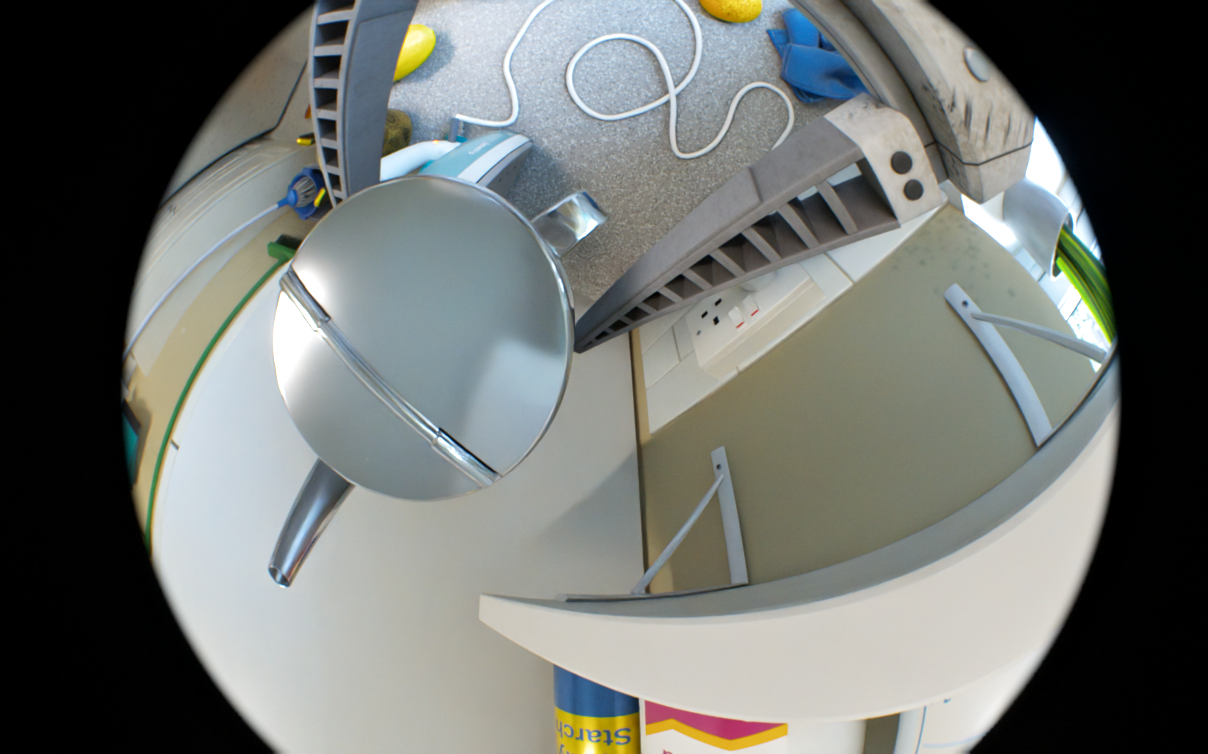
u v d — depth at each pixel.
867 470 0.170
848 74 0.147
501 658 0.179
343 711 0.062
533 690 0.172
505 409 0.051
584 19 0.152
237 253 0.407
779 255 0.054
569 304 0.050
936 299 0.142
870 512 0.156
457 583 0.199
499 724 0.134
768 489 0.239
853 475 0.178
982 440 0.096
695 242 0.059
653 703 0.089
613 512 0.333
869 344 0.194
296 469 0.152
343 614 0.122
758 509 0.240
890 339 0.177
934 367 0.140
